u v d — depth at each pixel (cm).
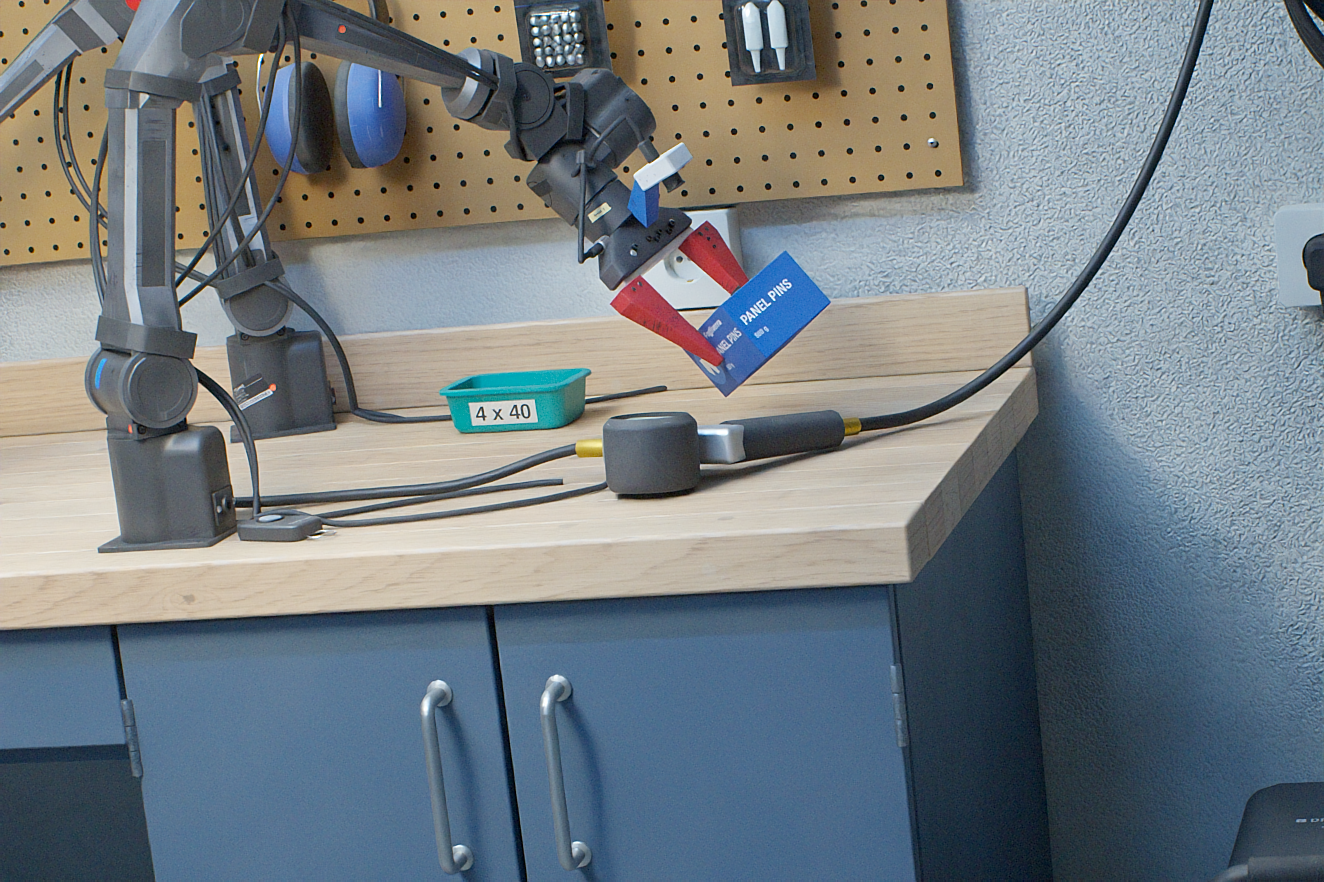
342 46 264.1
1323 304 291.0
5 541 271.7
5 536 273.9
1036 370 304.6
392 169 310.4
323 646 256.5
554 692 250.7
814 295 270.6
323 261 316.8
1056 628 310.5
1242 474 303.0
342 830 260.2
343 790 259.3
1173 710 310.1
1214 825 312.0
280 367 305.6
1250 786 310.3
